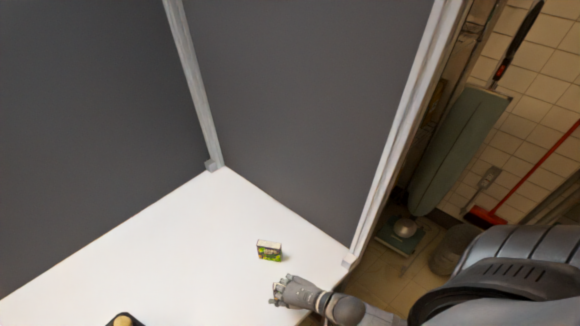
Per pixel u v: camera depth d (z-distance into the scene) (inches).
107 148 29.20
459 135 47.01
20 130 23.44
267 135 29.26
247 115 29.36
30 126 23.74
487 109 43.66
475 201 64.67
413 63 14.65
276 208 36.51
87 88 24.93
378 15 15.34
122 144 30.03
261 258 32.29
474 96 44.08
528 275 6.07
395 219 72.08
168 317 29.28
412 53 15.42
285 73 22.32
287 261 32.32
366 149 21.77
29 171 25.62
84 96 25.13
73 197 29.77
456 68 51.22
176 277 31.71
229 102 30.04
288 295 22.68
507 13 42.23
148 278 31.76
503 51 45.22
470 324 5.74
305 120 24.17
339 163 24.76
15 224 27.44
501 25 43.49
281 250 30.67
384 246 73.15
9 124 22.74
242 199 37.52
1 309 30.37
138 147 31.47
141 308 29.90
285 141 27.89
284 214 35.94
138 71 26.94
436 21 12.86
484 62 47.74
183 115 32.97
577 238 6.31
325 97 21.22
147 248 33.90
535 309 4.89
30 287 31.65
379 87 17.90
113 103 27.08
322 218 32.45
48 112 24.02
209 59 27.62
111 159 30.17
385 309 64.31
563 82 42.76
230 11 22.03
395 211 79.06
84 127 26.59
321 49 18.90
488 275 6.63
